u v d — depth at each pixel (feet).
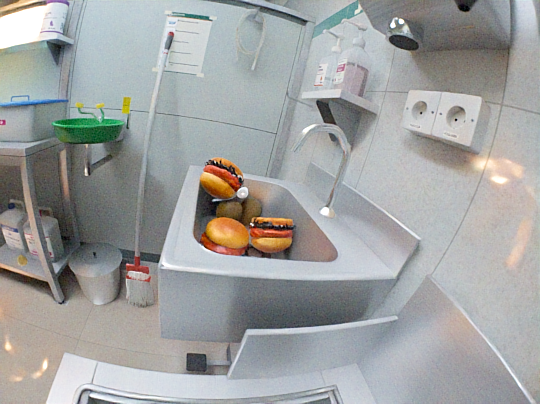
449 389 0.555
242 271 0.963
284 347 0.942
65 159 2.896
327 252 1.432
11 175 3.024
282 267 1.055
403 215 1.223
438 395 0.594
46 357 2.109
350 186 1.763
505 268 0.521
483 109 0.592
